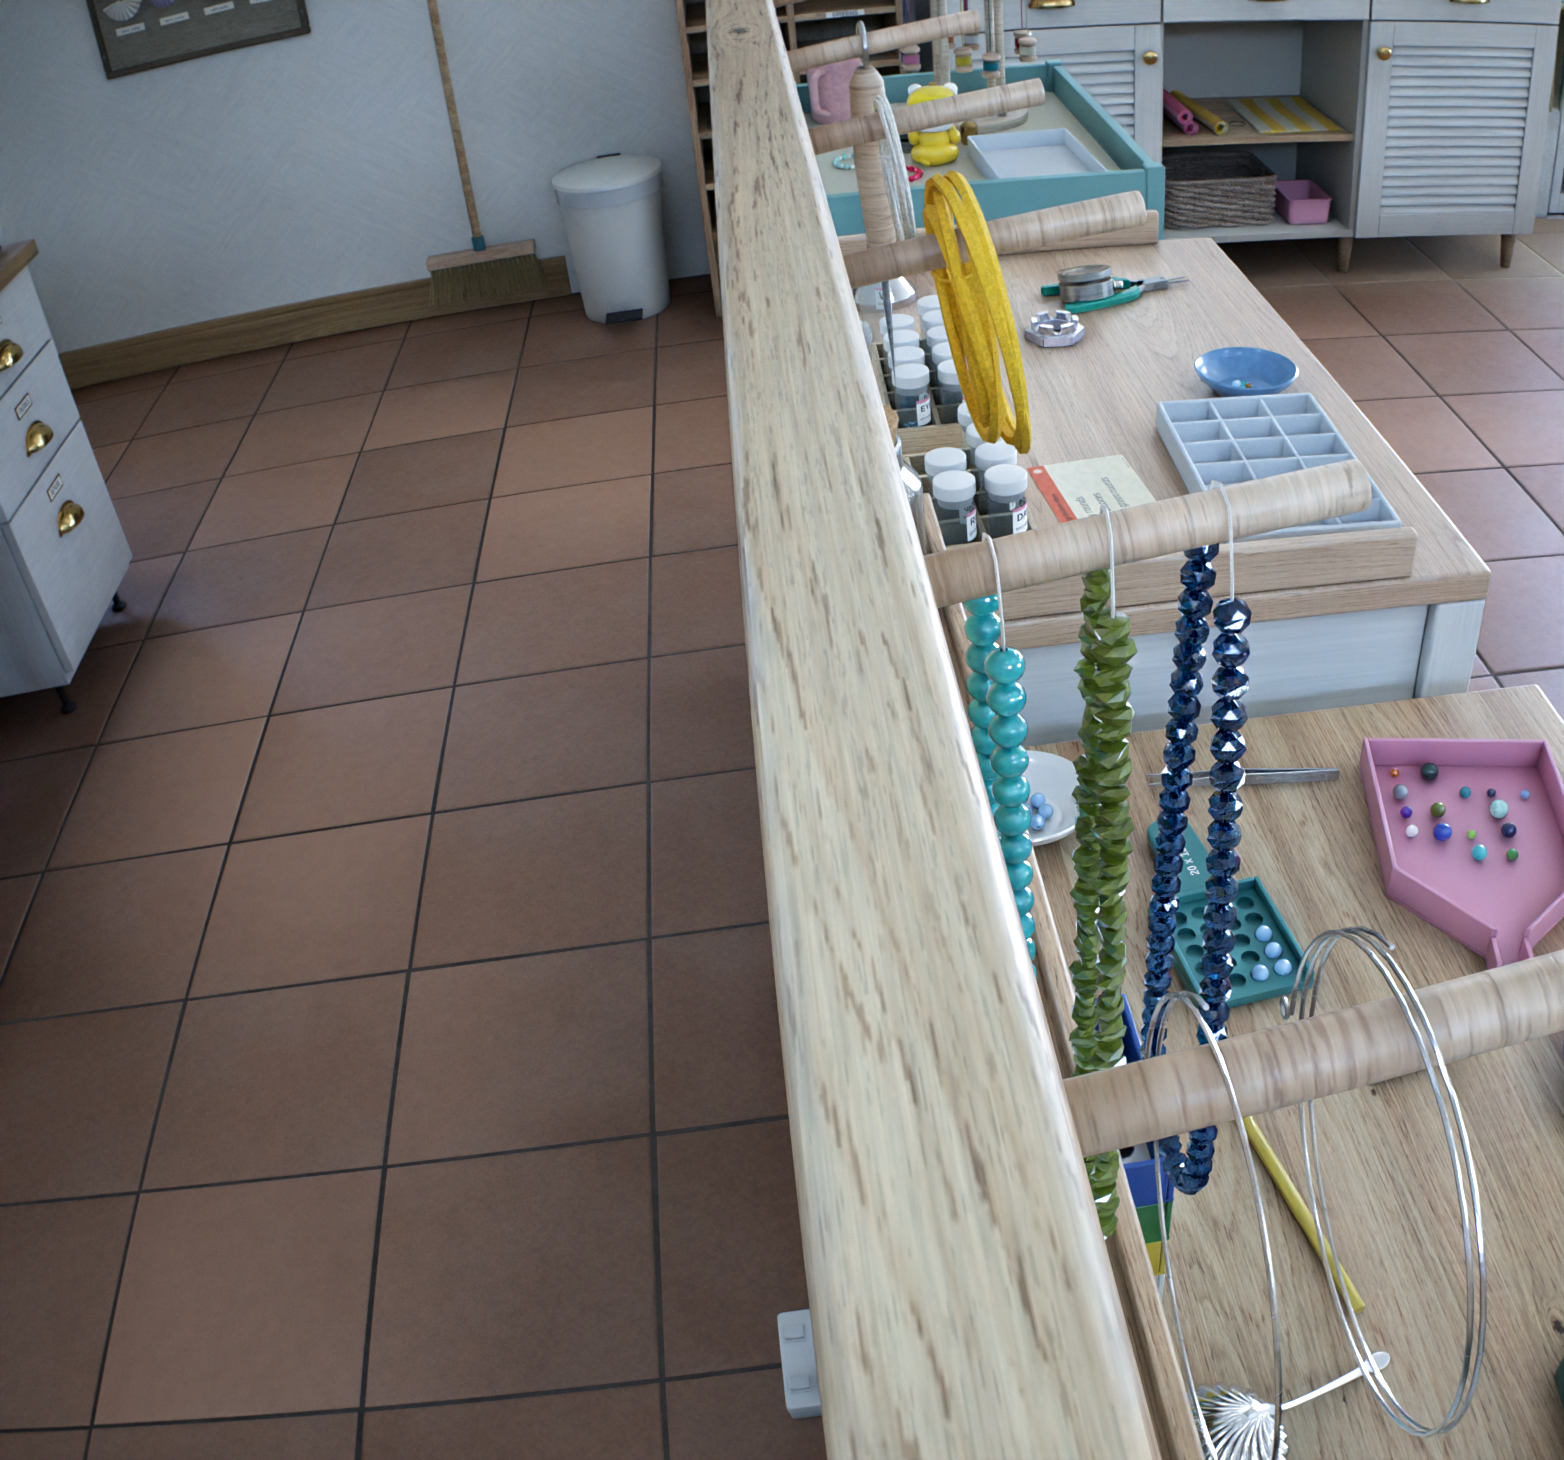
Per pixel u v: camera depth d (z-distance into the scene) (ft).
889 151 1.381
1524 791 2.998
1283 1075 0.469
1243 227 11.643
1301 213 11.594
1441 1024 0.469
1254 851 2.949
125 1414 4.833
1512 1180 2.345
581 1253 5.359
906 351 3.604
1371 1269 2.243
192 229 11.268
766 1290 5.226
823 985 0.378
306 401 11.113
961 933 0.389
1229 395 3.886
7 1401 4.848
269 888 6.897
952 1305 0.309
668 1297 5.214
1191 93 11.878
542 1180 5.608
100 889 6.949
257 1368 4.992
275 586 8.990
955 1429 0.288
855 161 1.636
